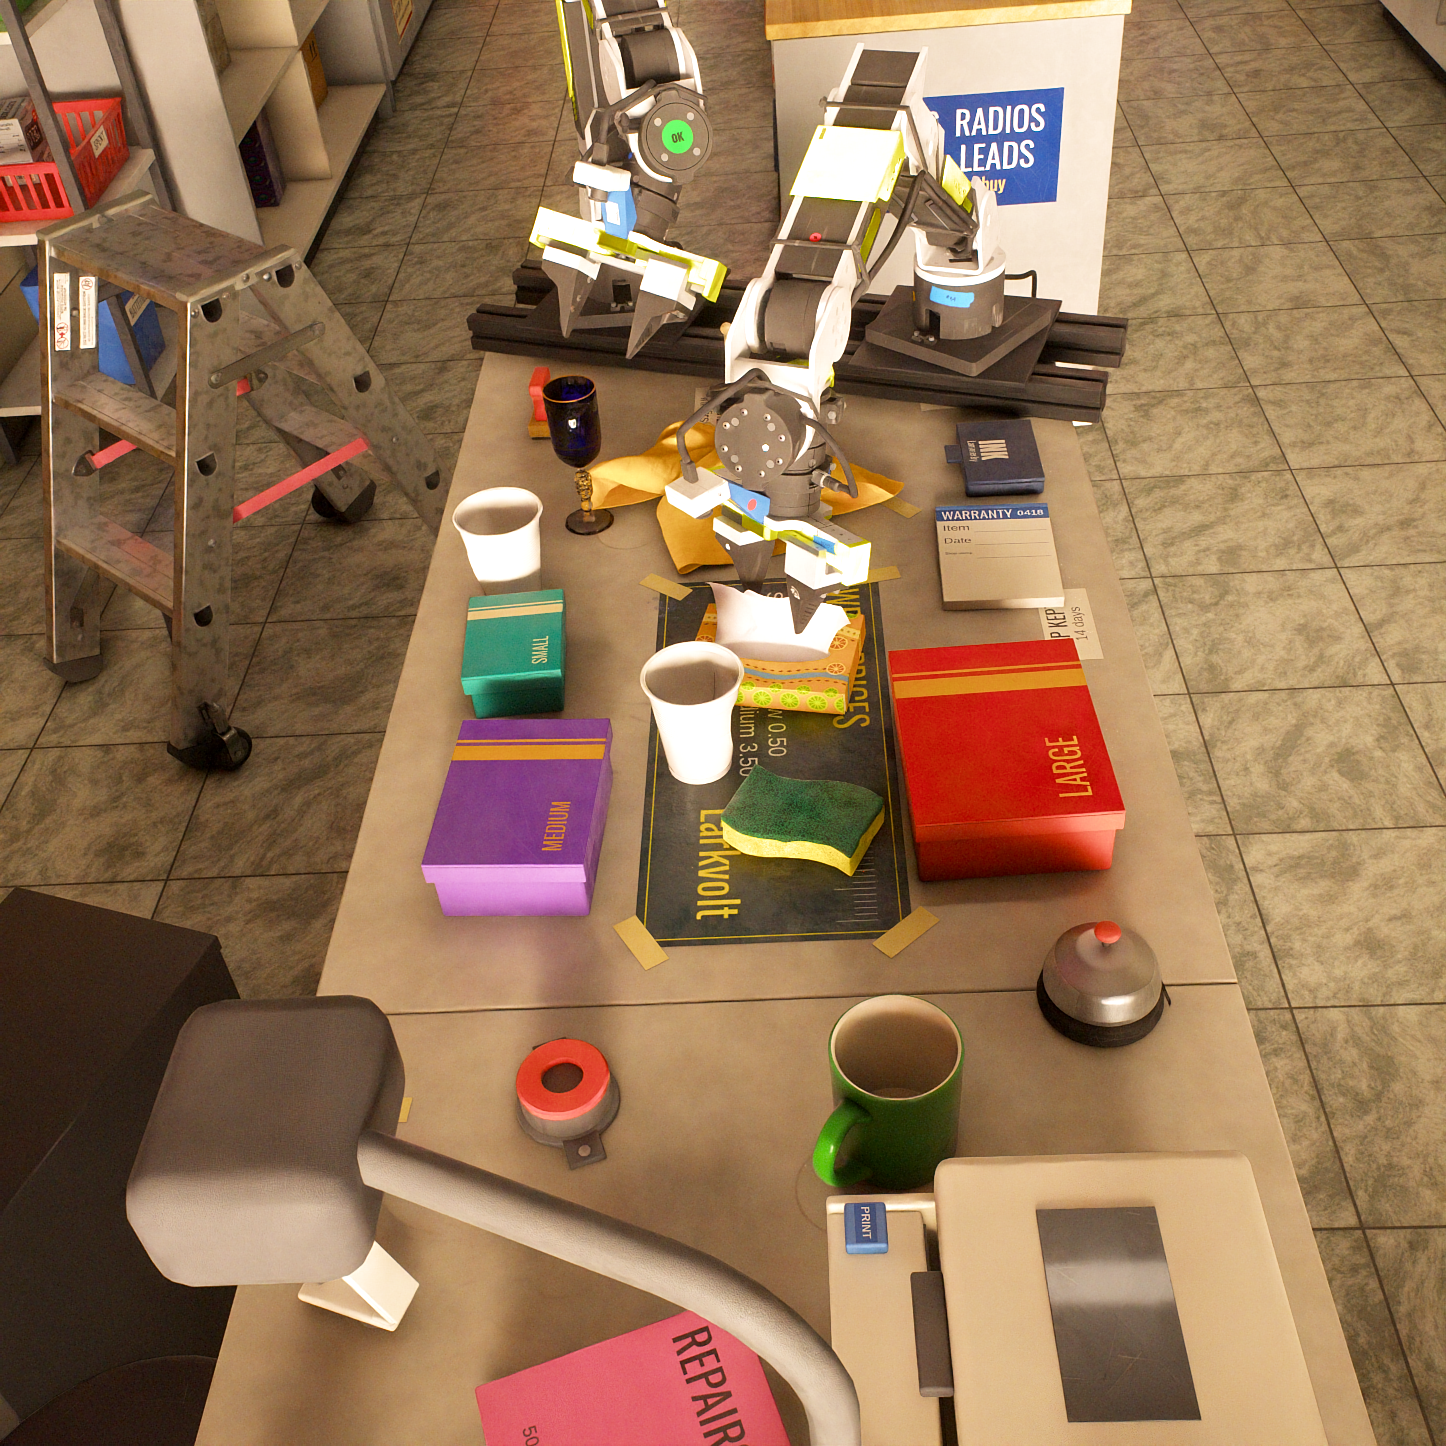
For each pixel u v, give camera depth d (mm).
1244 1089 1006
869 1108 914
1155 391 3430
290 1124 479
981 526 1474
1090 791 1126
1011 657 1244
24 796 2696
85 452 2737
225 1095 488
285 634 2991
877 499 1522
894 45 2649
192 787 2683
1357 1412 850
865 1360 771
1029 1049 1040
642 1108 1027
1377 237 3897
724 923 1141
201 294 2347
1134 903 1128
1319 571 2910
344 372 2605
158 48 3445
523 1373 862
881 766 1254
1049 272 2911
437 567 1507
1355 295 3685
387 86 4998
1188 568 2945
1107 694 1300
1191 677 2713
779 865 1181
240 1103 486
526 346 1801
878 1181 963
